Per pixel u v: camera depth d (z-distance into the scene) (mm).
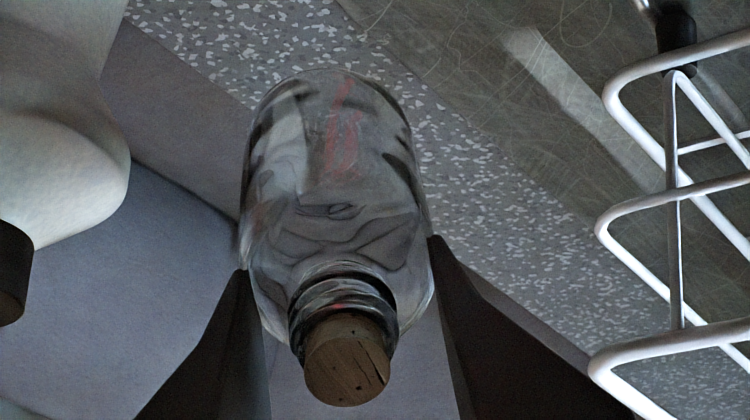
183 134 1369
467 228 599
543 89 490
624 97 505
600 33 469
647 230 590
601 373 408
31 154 290
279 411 1652
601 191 559
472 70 481
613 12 457
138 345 1442
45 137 289
